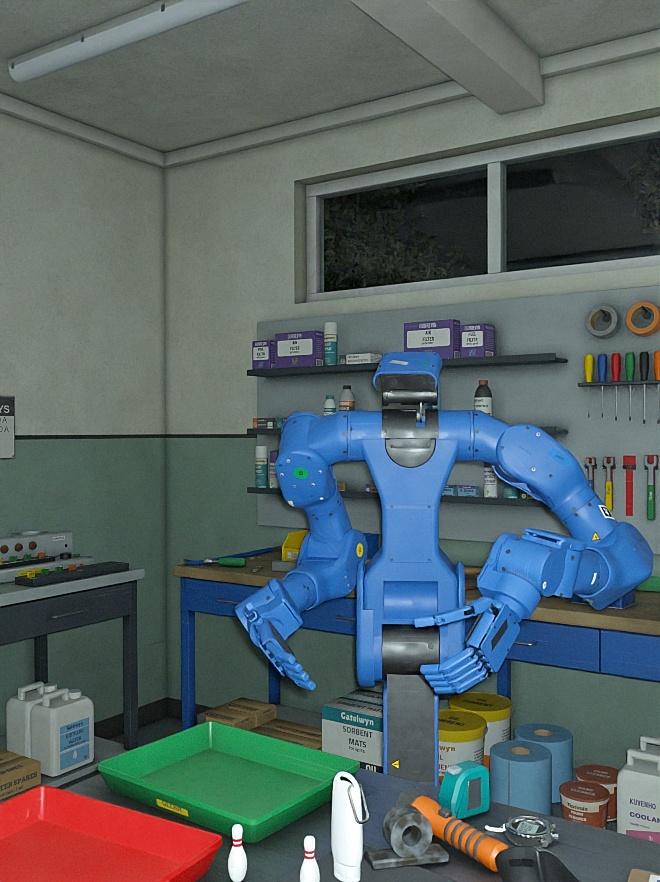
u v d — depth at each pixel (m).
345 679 3.744
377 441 1.711
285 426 1.818
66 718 3.115
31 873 1.127
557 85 3.191
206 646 4.191
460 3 2.615
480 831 1.170
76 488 3.865
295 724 3.396
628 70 3.048
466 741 2.831
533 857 1.042
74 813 1.264
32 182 3.665
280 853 1.188
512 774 2.697
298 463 1.733
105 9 2.801
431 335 3.341
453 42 2.694
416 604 1.772
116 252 4.055
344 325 3.700
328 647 3.792
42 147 3.707
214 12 2.683
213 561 3.415
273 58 3.176
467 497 3.244
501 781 2.720
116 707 4.065
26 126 3.639
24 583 2.988
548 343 3.200
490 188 3.441
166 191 4.305
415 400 1.726
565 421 3.168
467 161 3.493
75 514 3.861
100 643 3.983
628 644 2.447
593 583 1.453
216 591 3.307
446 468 1.705
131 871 1.132
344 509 1.891
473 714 2.995
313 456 1.723
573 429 3.152
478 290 3.377
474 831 1.167
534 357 3.092
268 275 3.954
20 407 3.621
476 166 3.486
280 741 1.496
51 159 3.746
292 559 3.509
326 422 1.750
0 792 2.889
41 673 3.639
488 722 3.026
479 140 3.367
